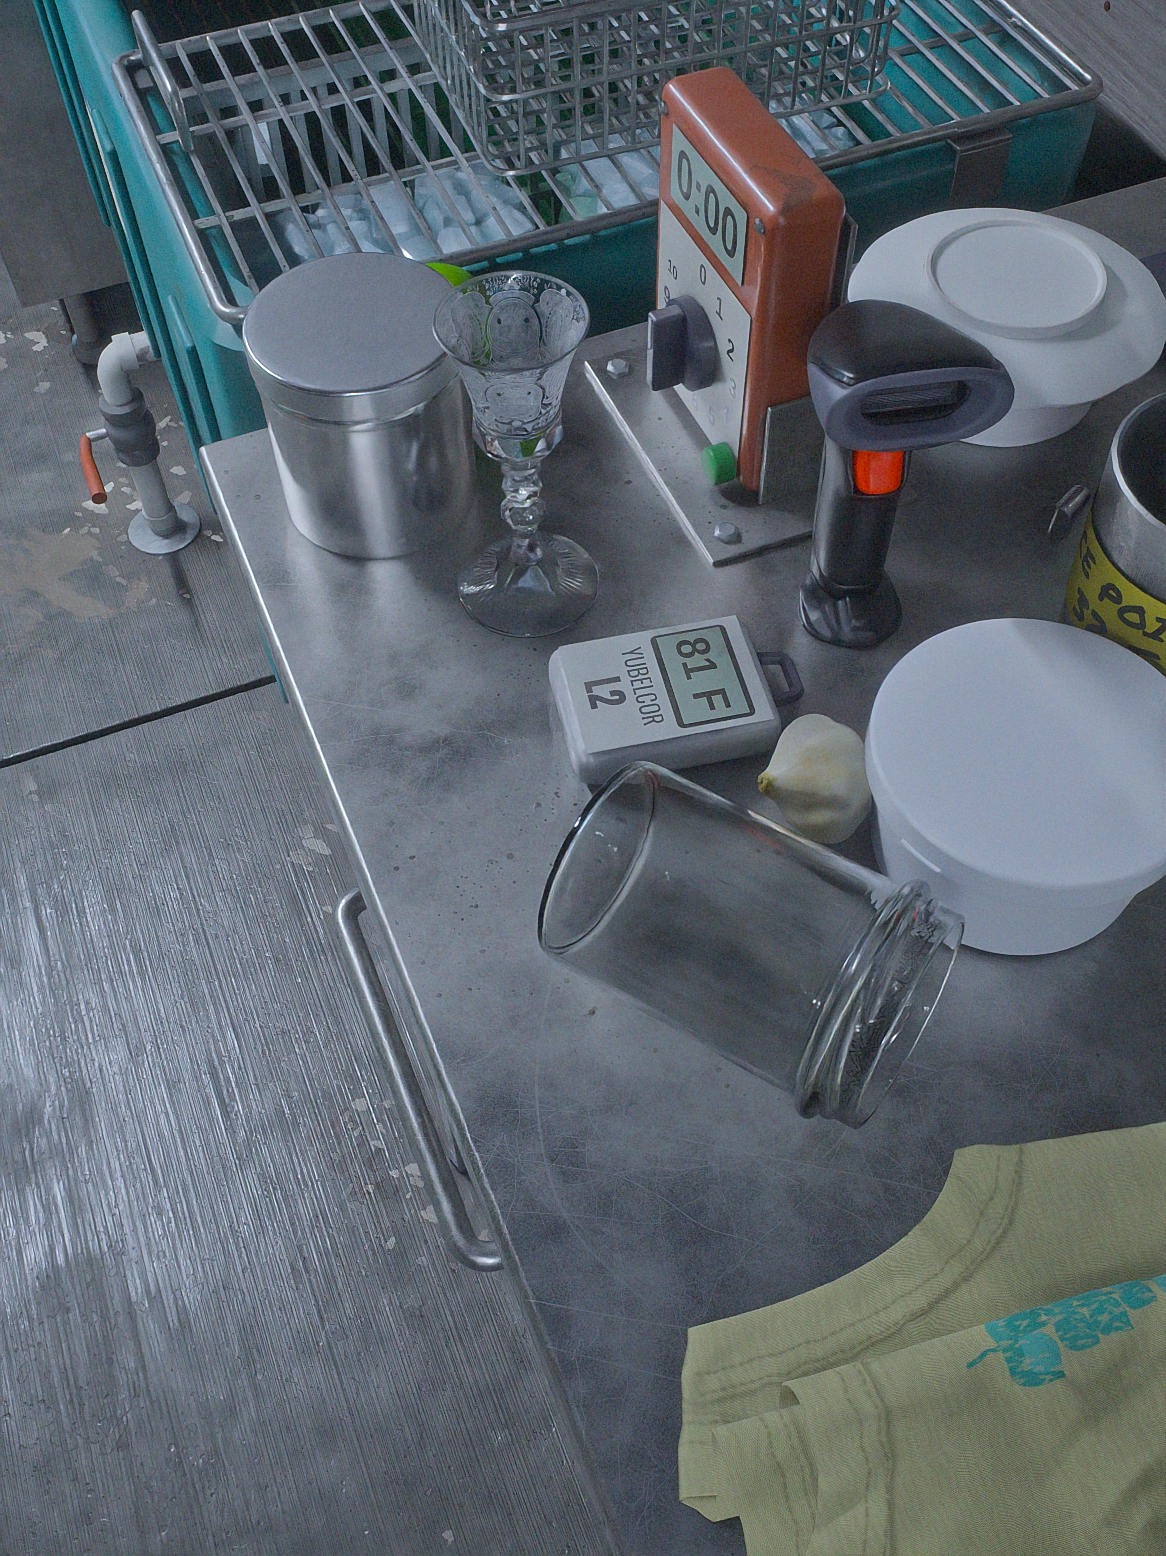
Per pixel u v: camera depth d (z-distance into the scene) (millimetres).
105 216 1639
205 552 1874
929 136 956
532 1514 1234
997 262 706
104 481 1950
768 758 615
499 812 602
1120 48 1184
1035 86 985
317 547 688
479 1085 534
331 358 614
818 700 632
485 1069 537
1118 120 1213
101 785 1669
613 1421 468
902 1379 460
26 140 1775
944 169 972
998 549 681
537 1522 1231
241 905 1576
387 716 631
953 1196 505
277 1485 1250
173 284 971
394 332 623
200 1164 1412
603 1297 490
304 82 1000
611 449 723
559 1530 1227
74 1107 1448
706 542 682
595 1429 467
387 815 602
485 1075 536
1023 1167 511
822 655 646
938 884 535
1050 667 552
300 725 646
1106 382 674
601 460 719
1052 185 1017
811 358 562
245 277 882
